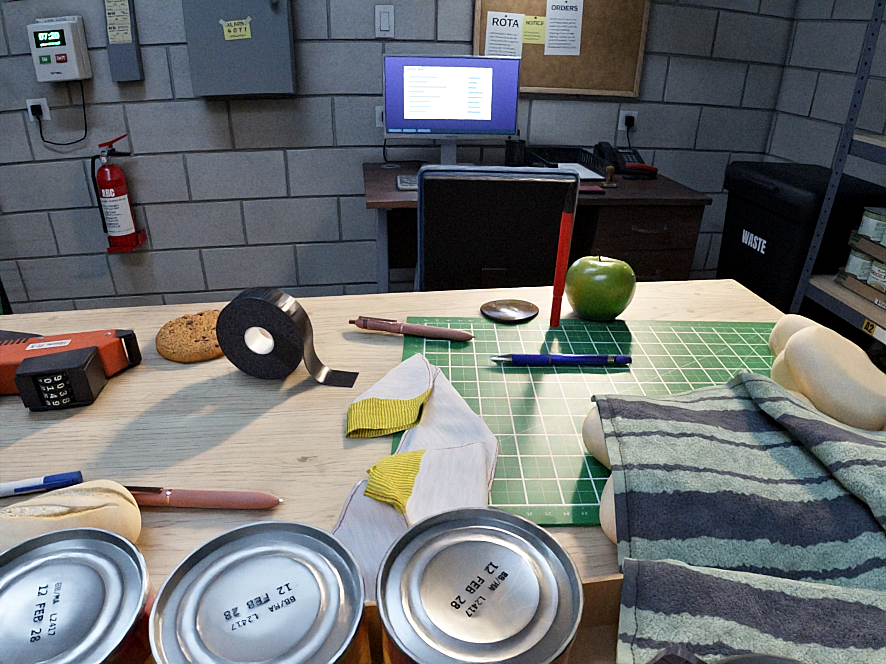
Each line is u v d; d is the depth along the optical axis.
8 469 0.378
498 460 0.408
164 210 2.132
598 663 0.269
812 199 1.537
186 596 0.183
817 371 0.385
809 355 0.394
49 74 1.718
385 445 0.424
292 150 2.114
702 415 0.383
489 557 0.204
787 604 0.250
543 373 0.517
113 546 0.200
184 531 0.340
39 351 0.462
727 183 1.908
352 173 2.197
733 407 0.389
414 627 0.177
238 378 0.500
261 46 1.806
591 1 2.010
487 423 0.447
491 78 1.911
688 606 0.251
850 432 0.320
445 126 1.966
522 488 0.382
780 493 0.306
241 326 0.476
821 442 0.310
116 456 0.399
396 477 0.371
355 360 0.535
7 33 1.719
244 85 1.856
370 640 0.267
